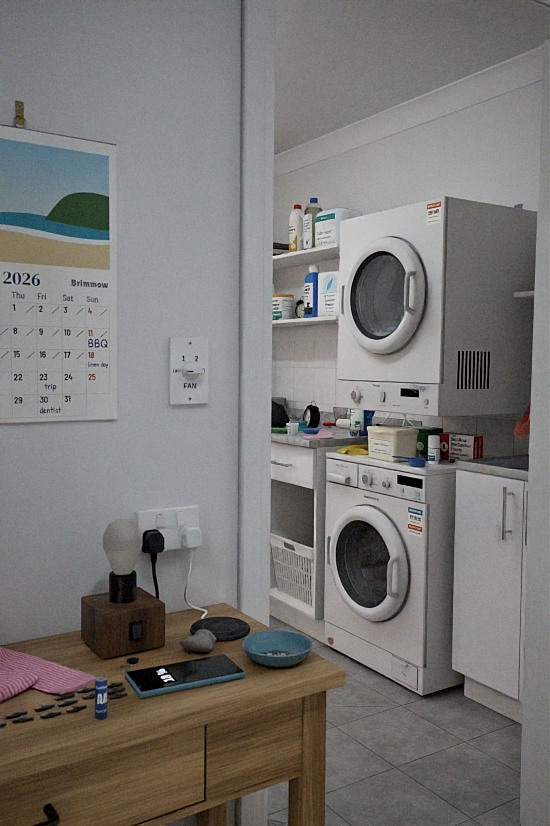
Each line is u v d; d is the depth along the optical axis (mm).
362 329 3061
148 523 1272
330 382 4180
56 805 891
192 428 1332
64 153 1179
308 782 1085
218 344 1350
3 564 1171
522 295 2802
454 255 2755
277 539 3584
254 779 1041
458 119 3358
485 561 2649
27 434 1178
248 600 1395
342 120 3783
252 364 1369
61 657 1123
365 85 3305
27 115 1151
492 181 3208
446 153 3422
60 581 1221
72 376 1205
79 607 1240
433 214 2757
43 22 1156
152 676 1034
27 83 1148
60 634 1216
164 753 963
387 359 2986
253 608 1402
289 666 1088
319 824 1101
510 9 1764
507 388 2952
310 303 4021
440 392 2759
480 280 2835
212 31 1308
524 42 2861
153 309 1279
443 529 2809
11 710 955
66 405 1203
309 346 4336
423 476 2756
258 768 1043
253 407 1376
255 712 1035
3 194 1134
